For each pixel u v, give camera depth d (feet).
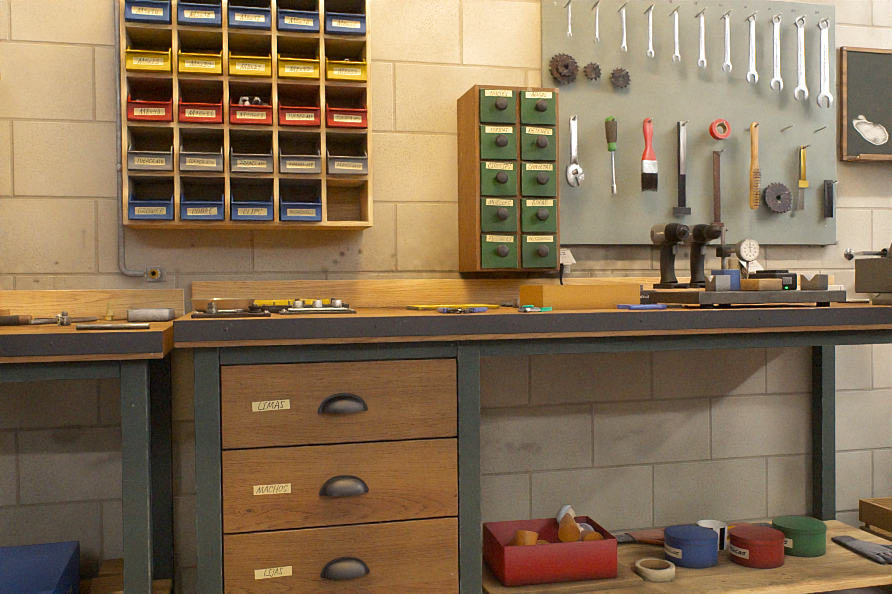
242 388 5.658
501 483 8.200
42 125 7.179
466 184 7.733
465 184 7.767
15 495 7.170
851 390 9.133
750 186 8.567
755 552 7.364
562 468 8.349
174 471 7.475
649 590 6.865
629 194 8.373
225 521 5.643
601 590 6.876
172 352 7.457
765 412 8.884
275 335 5.566
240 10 6.925
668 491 8.629
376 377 5.873
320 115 7.202
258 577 5.698
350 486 5.765
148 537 5.530
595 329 6.107
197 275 7.498
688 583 7.015
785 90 8.776
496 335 5.941
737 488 8.818
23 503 7.185
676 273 8.616
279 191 7.645
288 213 7.047
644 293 7.513
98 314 7.245
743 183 8.674
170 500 7.251
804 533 7.636
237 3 7.466
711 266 8.709
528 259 7.515
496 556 7.002
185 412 7.490
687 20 8.497
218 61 6.899
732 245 8.764
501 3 8.133
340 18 7.122
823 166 8.897
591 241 8.283
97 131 7.284
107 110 7.301
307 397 5.761
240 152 7.559
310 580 5.784
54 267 7.217
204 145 7.484
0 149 7.105
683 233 7.722
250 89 7.315
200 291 7.443
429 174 7.987
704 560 7.381
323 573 5.797
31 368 5.361
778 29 8.614
